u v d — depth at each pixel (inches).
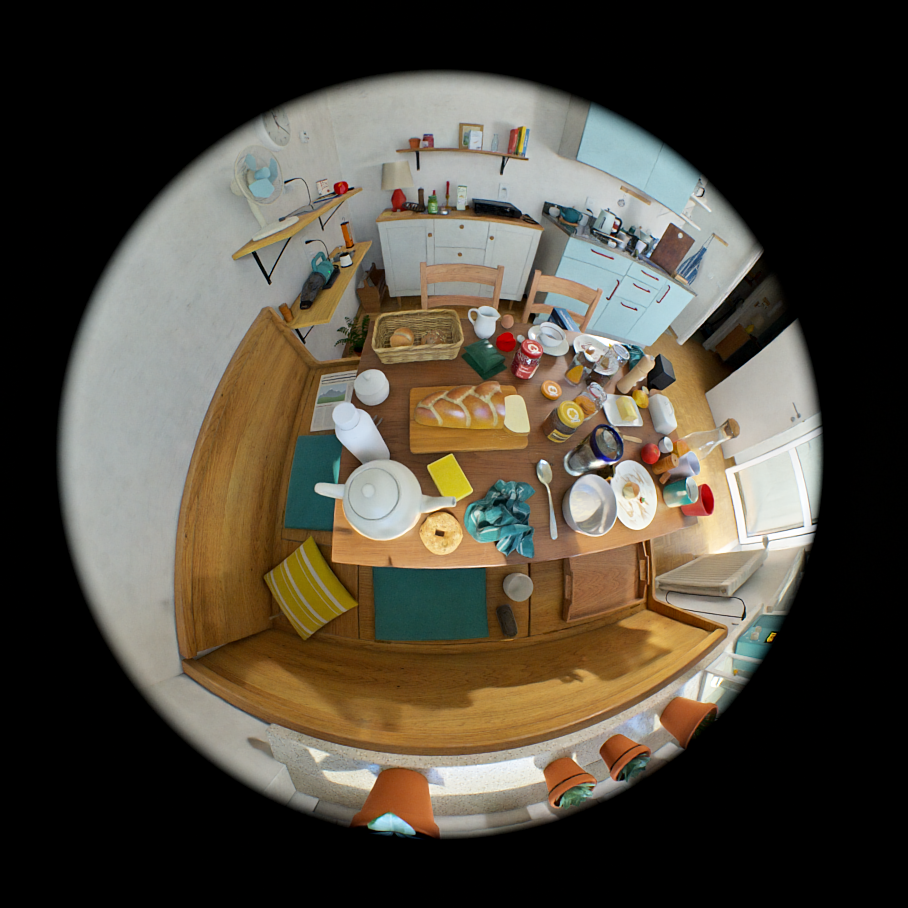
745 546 36.95
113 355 5.83
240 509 23.29
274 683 12.91
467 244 48.96
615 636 20.58
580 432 22.68
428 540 17.89
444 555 18.42
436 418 20.57
